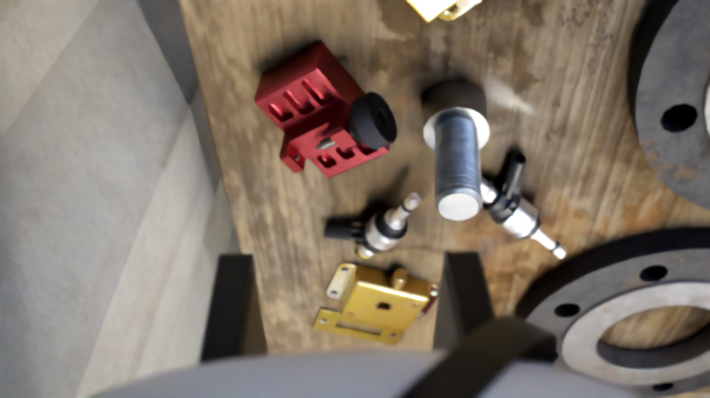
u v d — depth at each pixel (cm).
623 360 44.1
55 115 24.5
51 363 21.3
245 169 34.5
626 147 30.5
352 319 44.6
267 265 41.0
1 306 20.1
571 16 25.5
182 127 32.2
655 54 24.6
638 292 36.5
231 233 54.4
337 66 28.2
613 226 35.0
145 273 28.2
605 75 27.5
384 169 33.4
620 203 33.5
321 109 28.2
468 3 25.5
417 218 36.1
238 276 7.2
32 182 22.6
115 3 29.5
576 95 28.5
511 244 37.0
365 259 37.8
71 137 25.0
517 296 40.9
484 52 27.4
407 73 28.7
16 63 22.4
